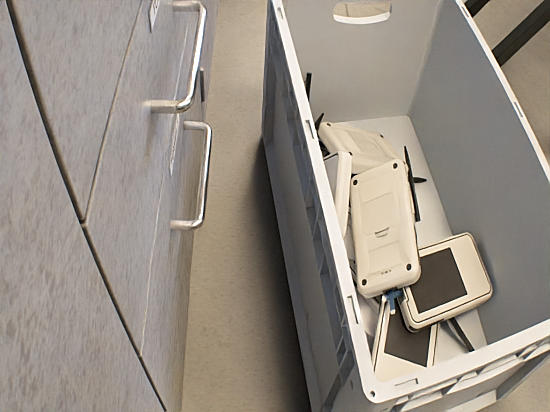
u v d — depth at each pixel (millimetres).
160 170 457
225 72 1093
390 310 721
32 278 172
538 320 631
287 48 669
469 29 762
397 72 953
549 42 1341
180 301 607
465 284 747
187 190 660
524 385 761
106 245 281
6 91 145
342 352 528
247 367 754
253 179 944
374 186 804
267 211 909
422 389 442
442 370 448
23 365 160
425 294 733
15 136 155
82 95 228
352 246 827
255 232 884
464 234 799
